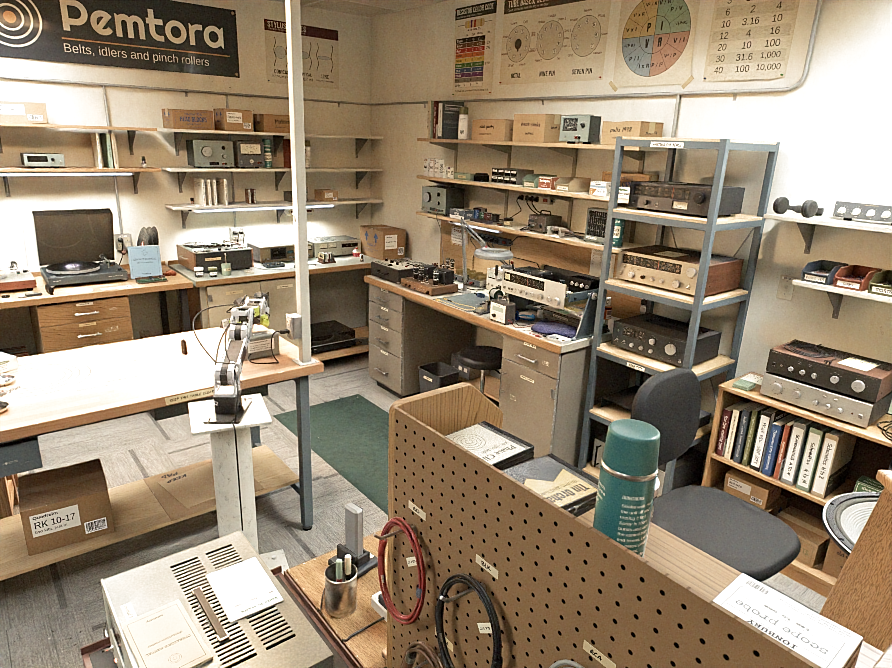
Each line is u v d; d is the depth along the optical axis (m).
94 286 3.836
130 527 2.568
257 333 2.722
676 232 3.225
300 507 2.935
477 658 0.962
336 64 4.969
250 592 1.165
